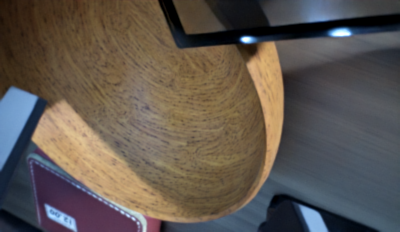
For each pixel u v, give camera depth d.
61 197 0.304
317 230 0.100
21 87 0.212
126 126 0.226
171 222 0.309
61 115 0.222
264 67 0.140
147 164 0.220
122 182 0.217
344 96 0.193
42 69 0.216
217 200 0.189
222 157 0.201
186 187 0.207
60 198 0.305
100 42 0.219
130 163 0.221
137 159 0.222
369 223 0.227
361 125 0.198
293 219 0.103
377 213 0.221
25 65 0.211
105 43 0.219
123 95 0.226
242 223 0.274
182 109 0.219
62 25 0.212
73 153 0.220
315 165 0.222
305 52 0.190
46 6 0.204
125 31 0.216
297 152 0.223
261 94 0.139
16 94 0.089
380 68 0.179
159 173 0.217
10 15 0.198
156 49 0.215
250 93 0.189
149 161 0.220
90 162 0.220
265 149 0.151
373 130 0.196
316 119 0.207
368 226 0.229
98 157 0.222
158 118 0.224
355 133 0.201
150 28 0.210
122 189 0.215
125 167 0.221
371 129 0.196
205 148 0.210
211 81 0.208
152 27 0.209
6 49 0.204
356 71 0.184
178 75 0.218
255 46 0.137
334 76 0.190
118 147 0.224
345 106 0.196
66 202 0.305
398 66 0.175
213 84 0.208
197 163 0.210
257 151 0.179
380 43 0.173
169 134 0.221
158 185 0.213
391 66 0.176
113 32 0.217
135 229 0.284
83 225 0.312
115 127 0.226
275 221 0.109
